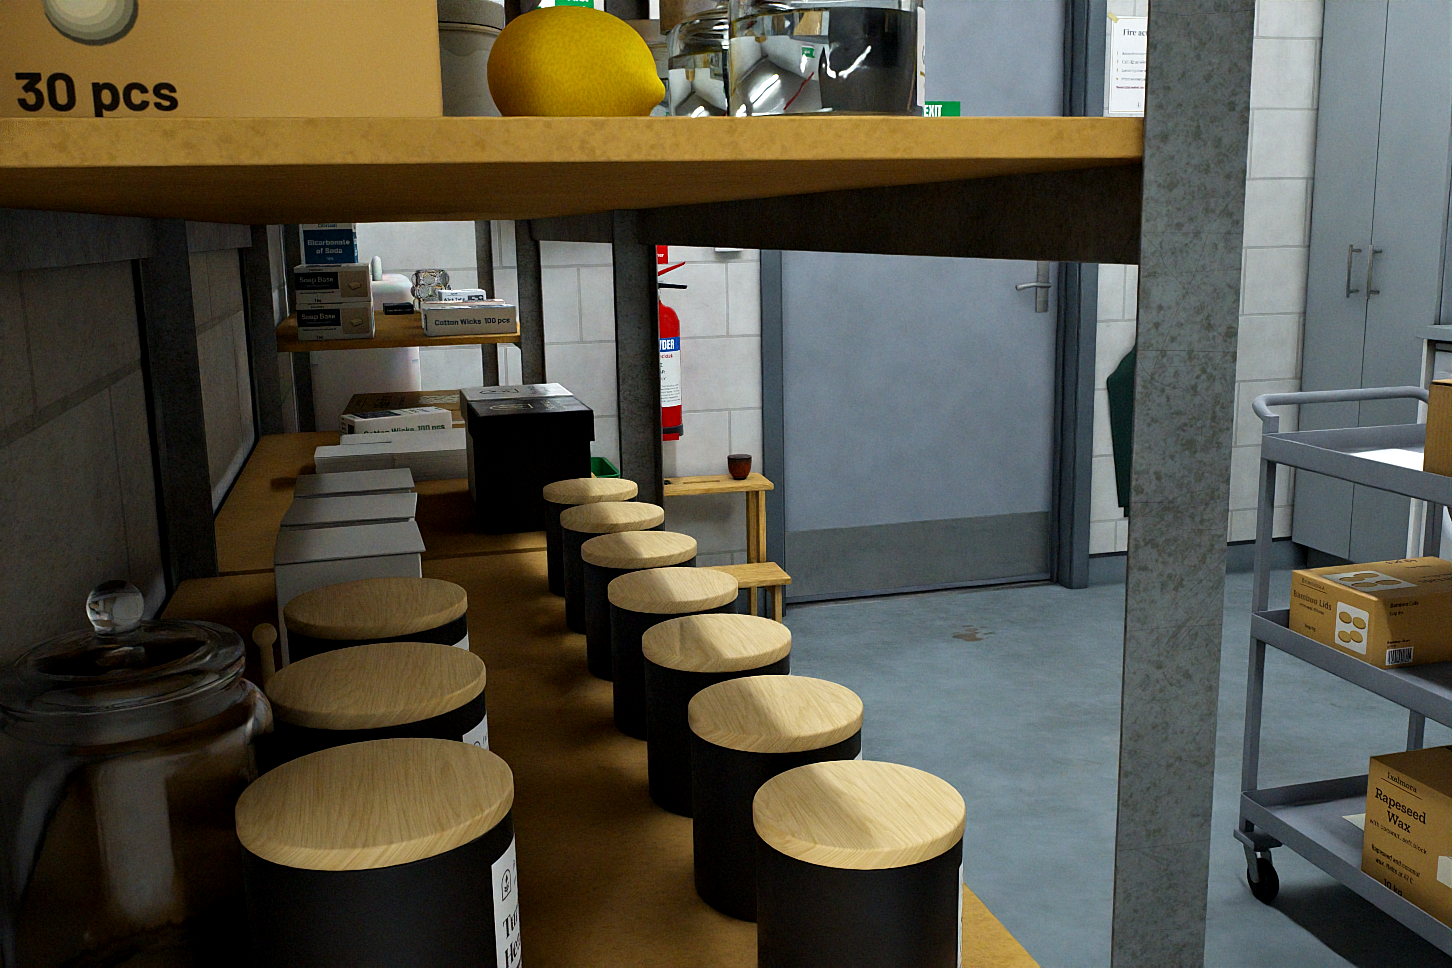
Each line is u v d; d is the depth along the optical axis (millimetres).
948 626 4098
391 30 405
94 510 932
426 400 2735
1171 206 395
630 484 1156
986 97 4214
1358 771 2967
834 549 4363
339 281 2173
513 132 348
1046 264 4365
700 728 599
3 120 318
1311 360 4493
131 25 388
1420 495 1932
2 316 738
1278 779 2935
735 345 4048
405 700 593
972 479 4443
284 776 512
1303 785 2440
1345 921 2339
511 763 786
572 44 484
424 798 490
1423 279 3984
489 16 955
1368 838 2147
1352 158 4239
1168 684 425
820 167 415
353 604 748
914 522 4417
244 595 1165
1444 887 1997
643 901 621
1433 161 3915
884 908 478
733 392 4073
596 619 922
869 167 423
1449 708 1905
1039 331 4407
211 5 392
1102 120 389
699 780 608
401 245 3751
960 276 4301
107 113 391
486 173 408
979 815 2790
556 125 350
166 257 1173
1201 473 414
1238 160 398
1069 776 2975
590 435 1383
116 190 481
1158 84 387
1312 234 4445
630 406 1302
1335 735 3176
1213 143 395
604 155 355
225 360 1763
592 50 484
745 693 633
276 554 869
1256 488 4607
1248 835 2419
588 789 747
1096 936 2309
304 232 2743
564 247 3866
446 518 1462
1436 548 2422
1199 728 432
